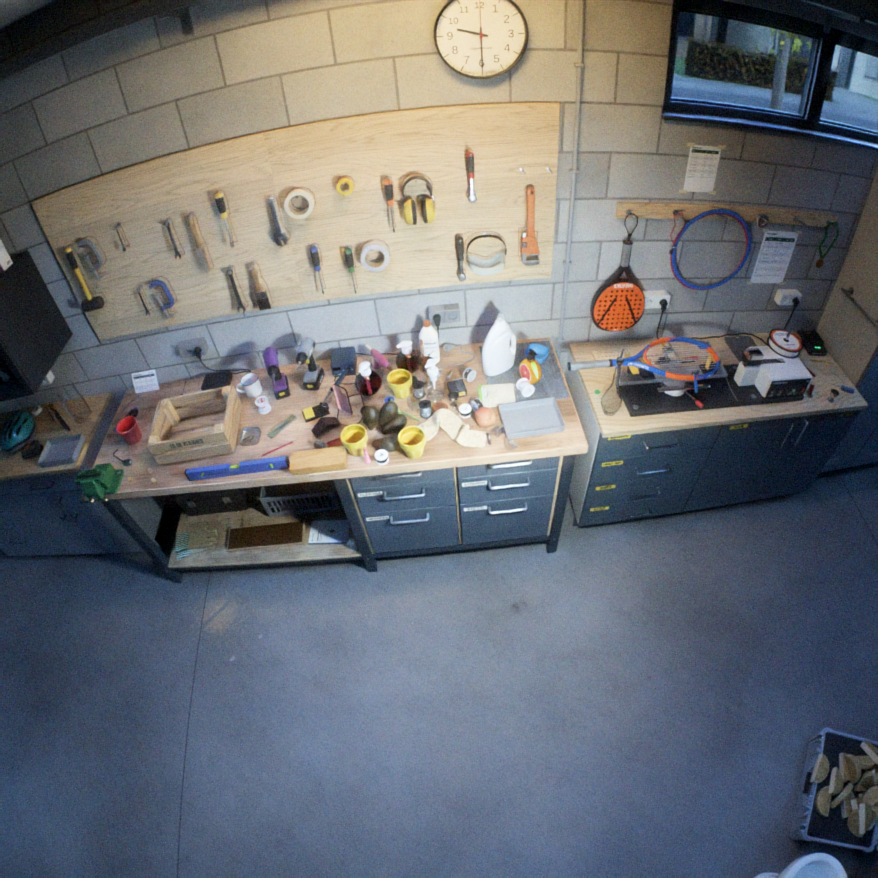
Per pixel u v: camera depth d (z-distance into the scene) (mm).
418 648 2400
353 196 1843
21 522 2426
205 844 1768
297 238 1948
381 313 2285
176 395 2365
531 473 2178
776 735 1923
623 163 1817
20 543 2522
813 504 2735
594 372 2345
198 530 2672
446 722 2154
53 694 2204
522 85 1581
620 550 2673
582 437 2024
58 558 2801
